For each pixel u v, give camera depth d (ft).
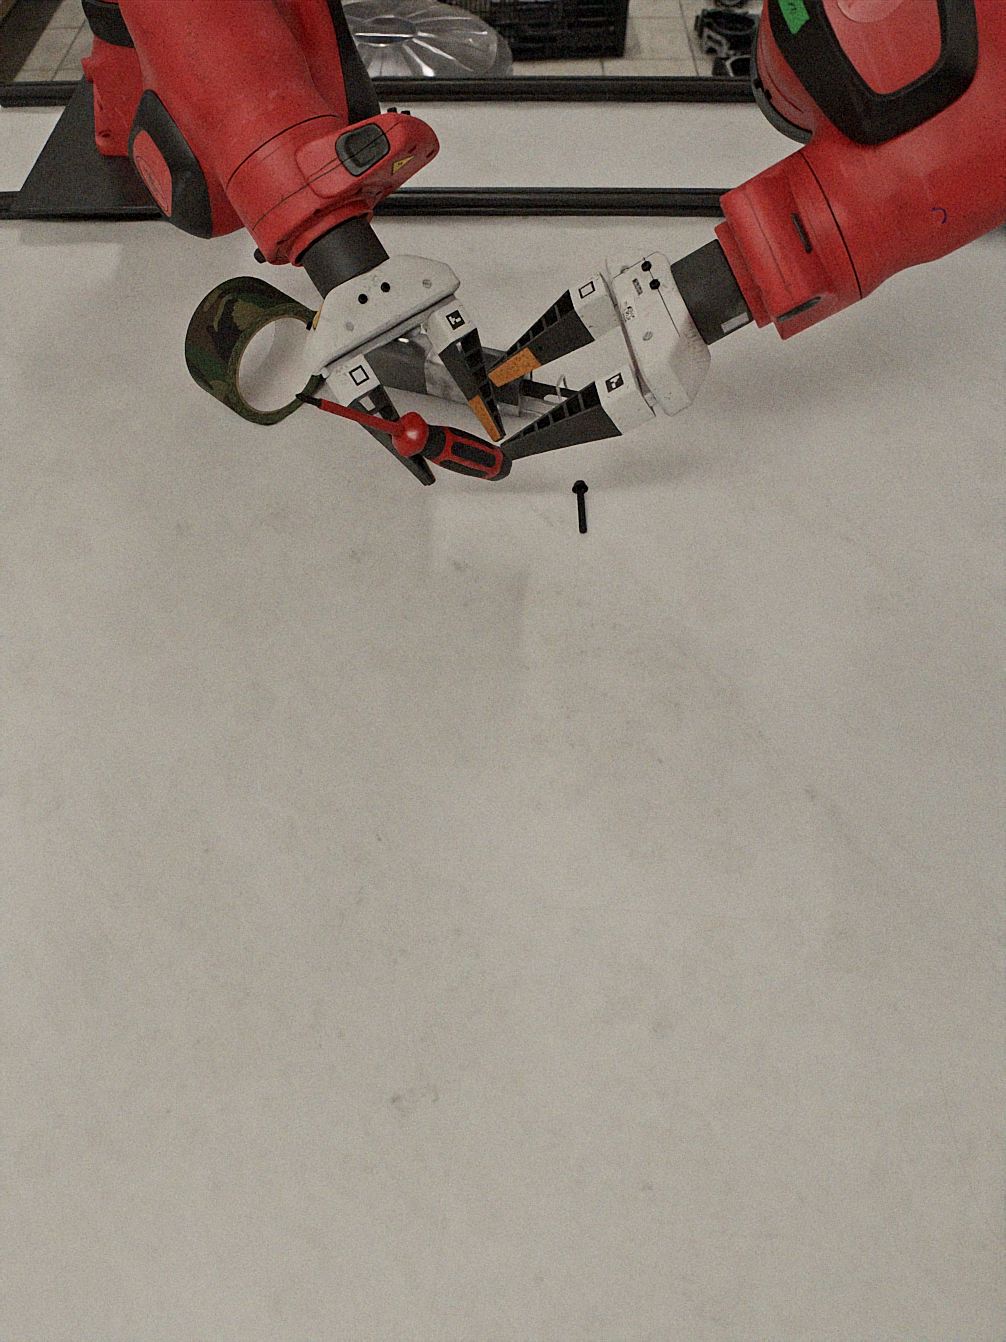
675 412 1.706
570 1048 1.595
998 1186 1.473
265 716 1.954
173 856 1.789
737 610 2.090
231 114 1.701
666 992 1.644
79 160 2.977
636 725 1.934
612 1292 1.404
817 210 1.484
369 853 1.789
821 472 2.315
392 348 2.385
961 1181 1.478
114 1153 1.512
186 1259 1.431
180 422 2.433
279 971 1.670
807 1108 1.540
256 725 1.943
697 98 3.280
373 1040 1.605
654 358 1.615
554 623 2.075
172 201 1.936
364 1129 1.530
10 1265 1.426
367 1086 1.565
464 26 5.754
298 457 2.359
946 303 2.673
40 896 1.748
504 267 2.777
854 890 1.740
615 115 3.251
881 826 1.809
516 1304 1.397
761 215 1.385
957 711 1.945
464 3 9.618
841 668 2.005
